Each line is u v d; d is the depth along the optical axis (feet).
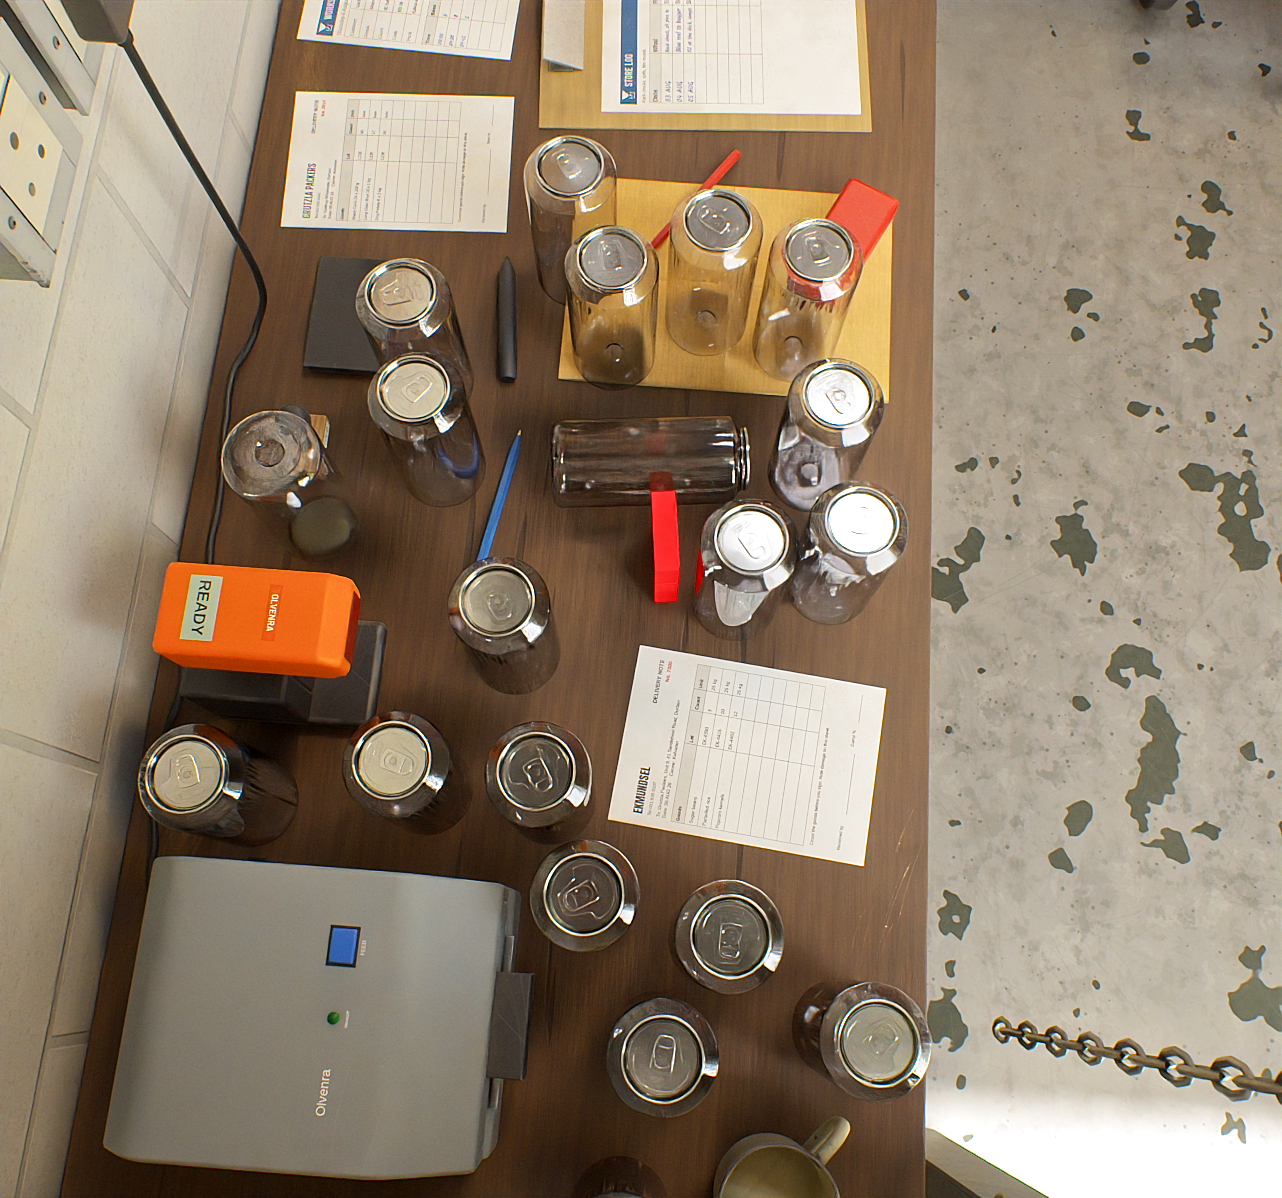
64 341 2.778
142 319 3.176
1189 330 6.428
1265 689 5.907
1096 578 6.050
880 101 3.931
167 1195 3.038
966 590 6.026
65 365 2.791
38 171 2.328
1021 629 5.975
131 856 3.260
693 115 3.898
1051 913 5.609
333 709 3.308
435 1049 2.682
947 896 5.625
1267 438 6.265
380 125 3.882
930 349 3.694
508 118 3.894
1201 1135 5.359
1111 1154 5.334
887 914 3.241
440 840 3.281
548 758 2.814
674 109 3.899
